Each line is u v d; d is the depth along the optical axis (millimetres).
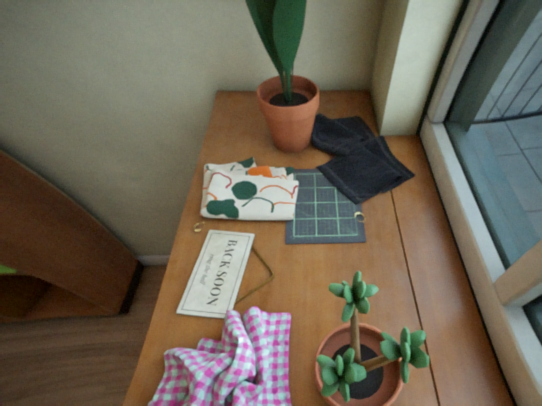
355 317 335
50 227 1223
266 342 461
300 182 714
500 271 511
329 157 768
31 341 1543
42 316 1512
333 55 871
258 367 433
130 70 919
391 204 679
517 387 448
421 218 656
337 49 860
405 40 643
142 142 1095
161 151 1126
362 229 636
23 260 1145
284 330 508
